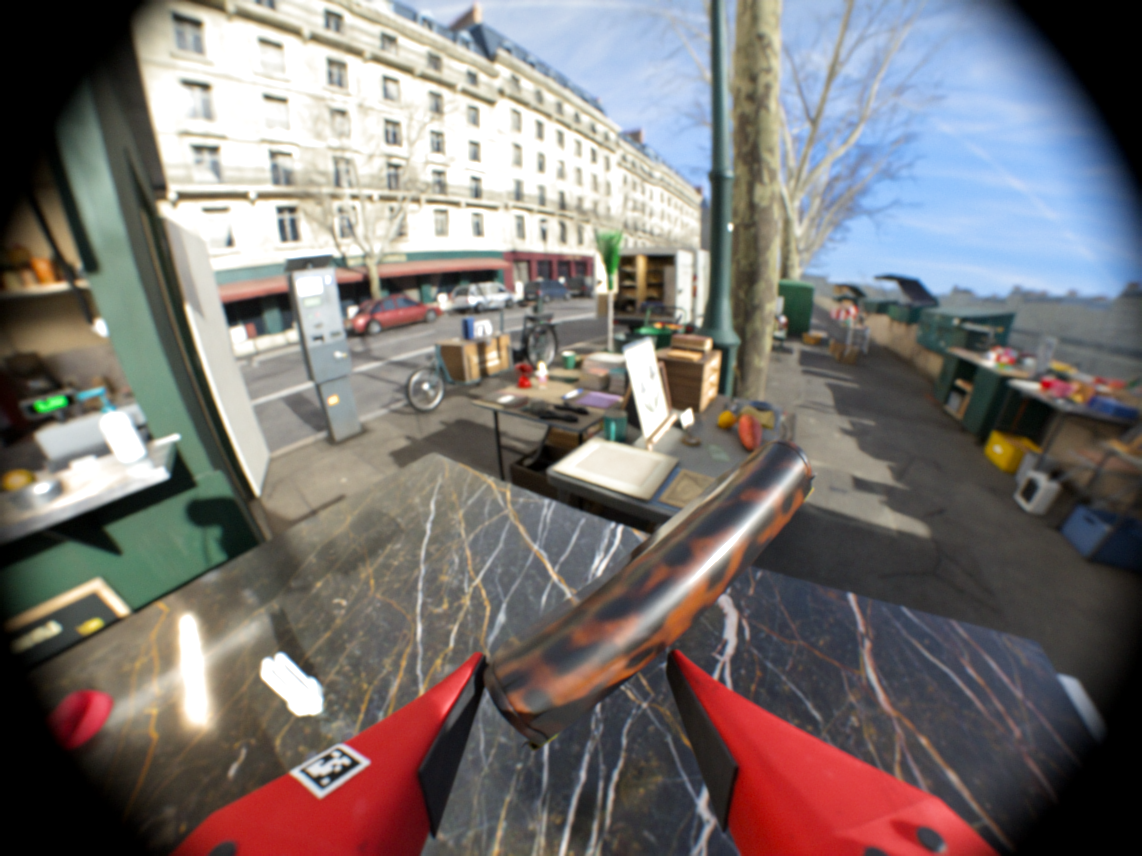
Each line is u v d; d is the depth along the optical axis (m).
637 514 0.858
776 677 0.323
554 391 1.692
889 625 0.350
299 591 0.438
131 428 0.523
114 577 0.557
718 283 1.935
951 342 3.443
